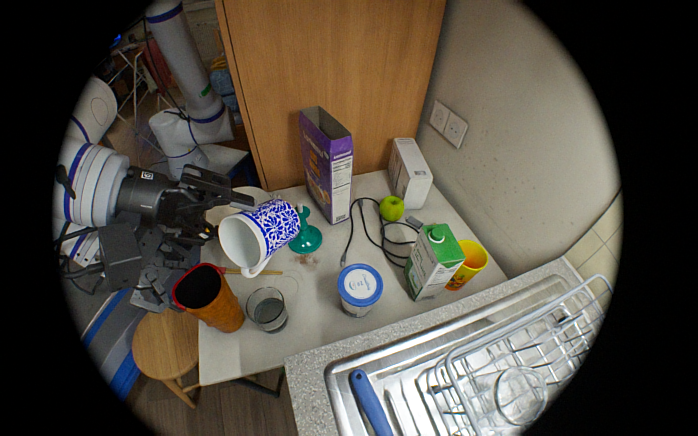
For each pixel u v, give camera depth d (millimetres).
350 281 516
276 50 585
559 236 491
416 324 401
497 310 410
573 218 452
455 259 458
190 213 323
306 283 631
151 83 1423
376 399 314
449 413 269
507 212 624
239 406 1011
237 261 367
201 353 512
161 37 636
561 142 443
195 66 775
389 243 714
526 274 458
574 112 398
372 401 312
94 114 285
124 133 2604
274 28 547
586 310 396
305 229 667
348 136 553
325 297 606
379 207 761
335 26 581
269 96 666
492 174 646
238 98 645
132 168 273
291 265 665
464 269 530
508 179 598
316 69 649
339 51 630
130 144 2434
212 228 377
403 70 719
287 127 751
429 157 910
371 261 674
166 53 692
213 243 710
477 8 531
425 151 926
